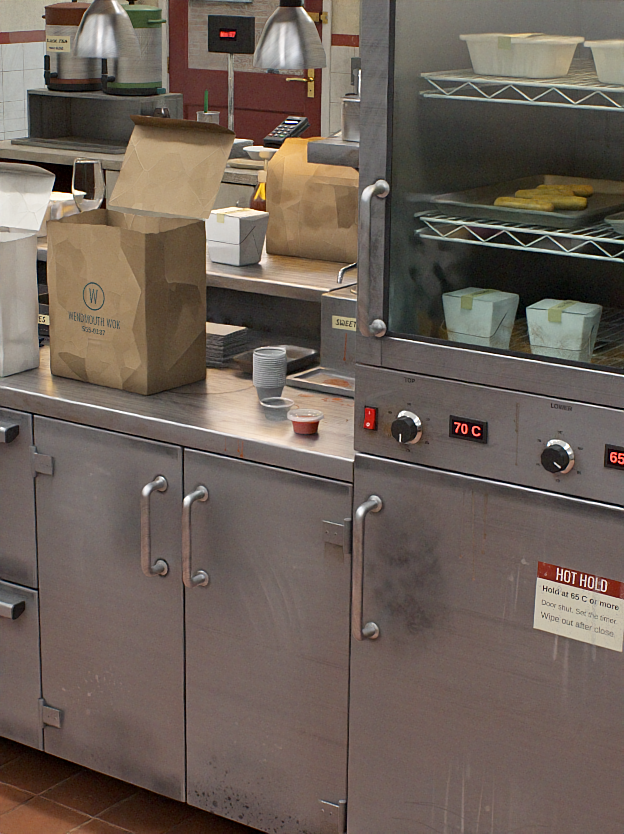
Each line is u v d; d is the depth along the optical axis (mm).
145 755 3329
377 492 2828
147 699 3293
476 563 2747
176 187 3393
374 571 2865
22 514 3382
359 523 2796
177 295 3302
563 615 2673
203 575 3138
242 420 3122
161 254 3247
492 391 2668
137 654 3283
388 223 2708
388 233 2712
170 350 3314
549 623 2691
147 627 3252
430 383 2729
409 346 2732
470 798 2850
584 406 2582
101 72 6502
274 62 3669
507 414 2661
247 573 3083
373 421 2798
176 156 3416
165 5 9456
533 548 2680
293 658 3064
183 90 9523
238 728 3175
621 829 2695
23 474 3357
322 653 3023
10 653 3489
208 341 3536
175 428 3107
